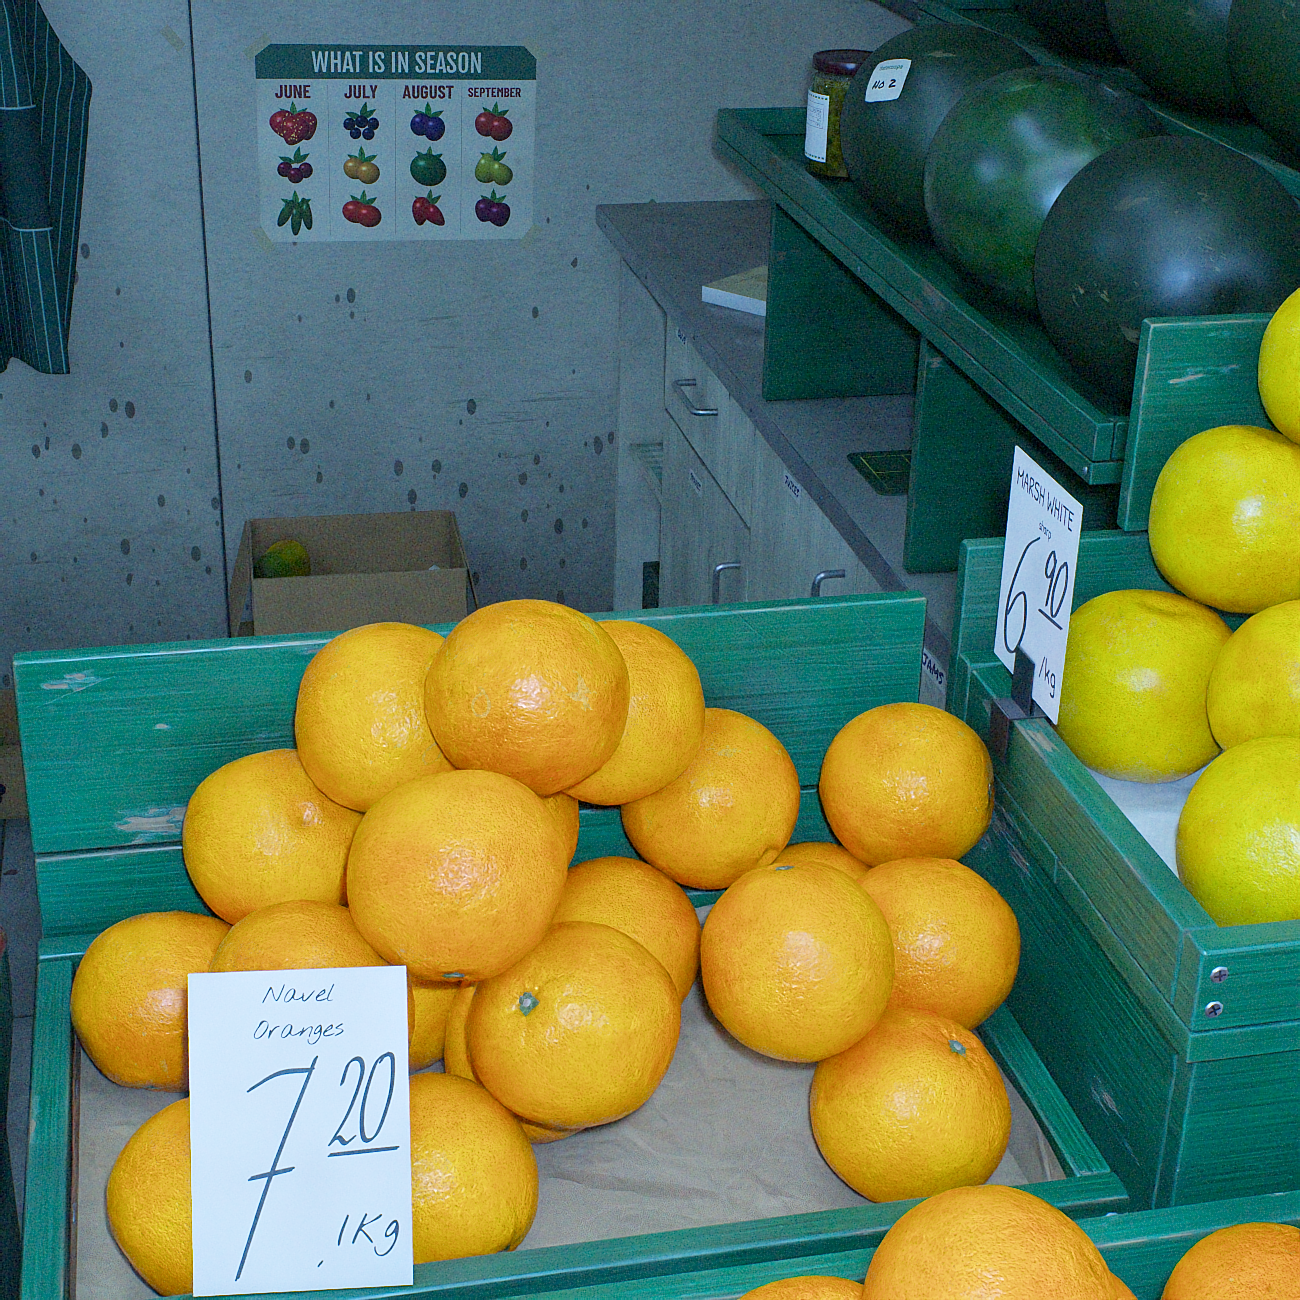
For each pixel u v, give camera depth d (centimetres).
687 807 103.5
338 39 336.1
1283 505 102.4
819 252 260.0
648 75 349.2
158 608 369.6
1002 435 214.8
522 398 367.9
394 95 341.5
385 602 344.6
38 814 104.8
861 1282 85.6
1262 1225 76.1
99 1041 98.8
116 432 354.9
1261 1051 89.8
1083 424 157.2
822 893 91.3
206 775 105.9
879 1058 93.3
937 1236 66.6
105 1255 92.5
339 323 355.3
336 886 101.1
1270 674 96.7
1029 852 106.8
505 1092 89.1
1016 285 182.2
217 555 367.9
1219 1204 90.0
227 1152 84.8
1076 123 177.1
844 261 209.2
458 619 347.6
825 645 110.5
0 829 345.1
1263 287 156.1
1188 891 91.2
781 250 258.9
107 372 350.4
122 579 365.9
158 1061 98.7
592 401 370.9
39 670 101.7
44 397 349.9
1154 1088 94.5
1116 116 177.9
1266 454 103.2
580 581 384.9
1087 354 162.7
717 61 350.7
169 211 341.7
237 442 360.1
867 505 236.2
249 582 340.5
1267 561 103.0
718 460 296.1
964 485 216.3
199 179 340.8
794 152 245.2
